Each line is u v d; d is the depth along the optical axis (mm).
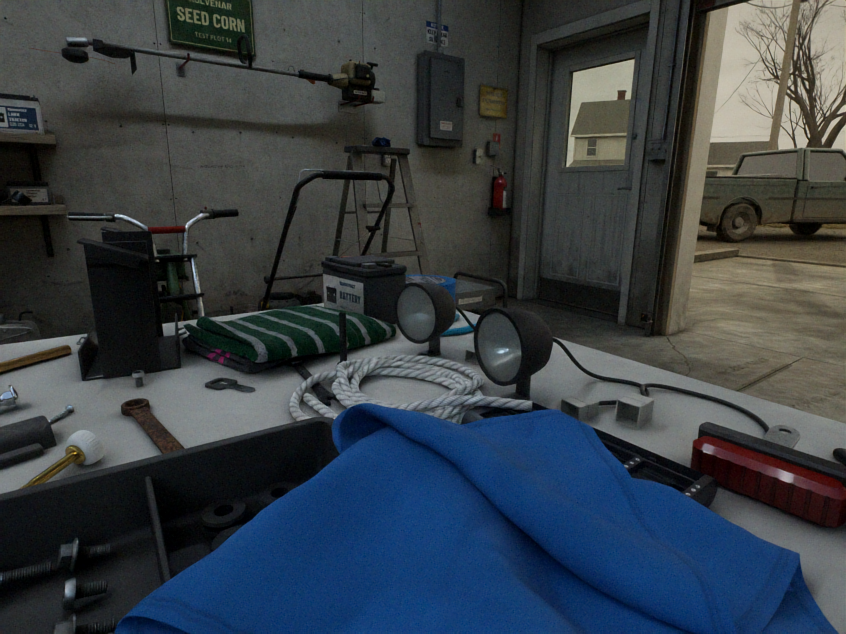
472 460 227
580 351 578
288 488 283
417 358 528
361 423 263
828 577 239
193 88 2707
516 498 219
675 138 3033
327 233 3340
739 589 215
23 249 2412
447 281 803
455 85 3575
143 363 489
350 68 2986
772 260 7274
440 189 3826
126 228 2649
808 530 273
